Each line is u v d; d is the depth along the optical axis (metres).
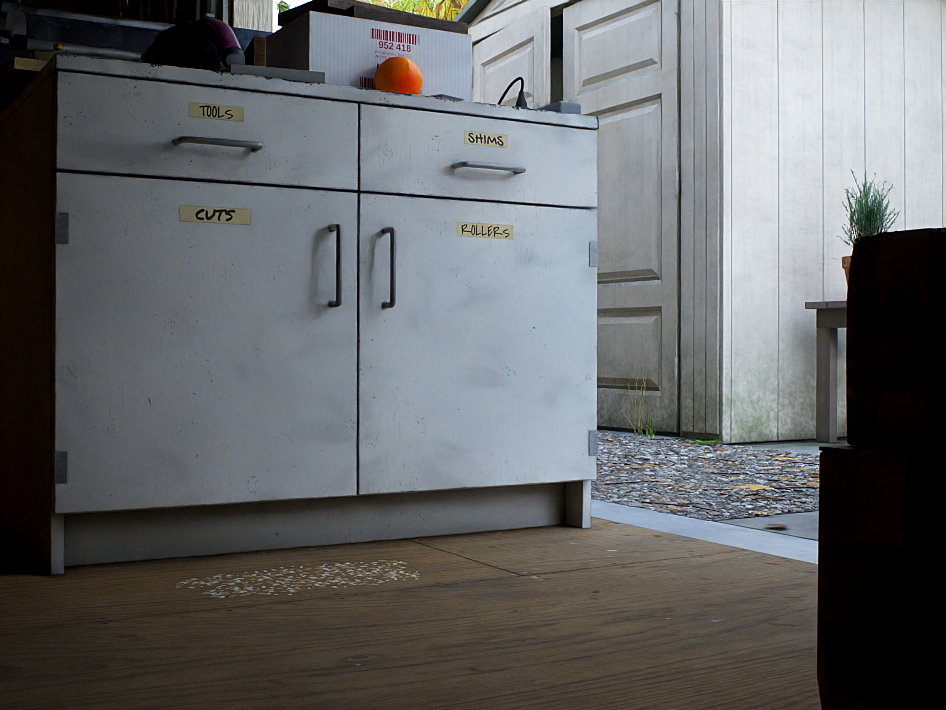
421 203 1.960
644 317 4.359
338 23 2.018
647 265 4.333
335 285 1.883
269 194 1.828
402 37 2.079
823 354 4.056
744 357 4.036
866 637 0.917
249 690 1.129
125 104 1.716
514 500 2.140
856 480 0.928
